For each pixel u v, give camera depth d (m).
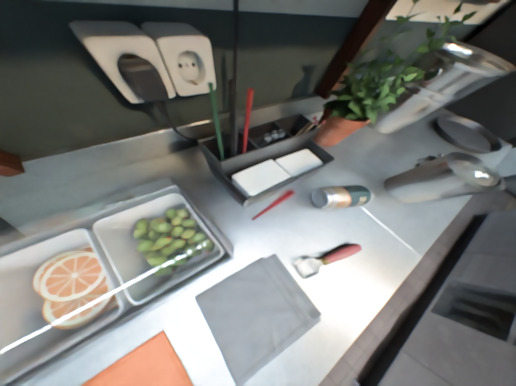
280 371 0.186
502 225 1.236
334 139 0.365
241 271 0.228
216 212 0.270
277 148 0.249
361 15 0.252
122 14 0.138
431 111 0.379
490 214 1.415
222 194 0.289
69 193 0.248
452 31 0.460
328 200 0.254
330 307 0.226
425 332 0.838
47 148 0.207
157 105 0.182
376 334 0.933
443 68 0.297
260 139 0.288
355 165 0.386
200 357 0.181
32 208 0.230
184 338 0.187
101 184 0.263
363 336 0.919
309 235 0.276
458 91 0.318
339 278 0.248
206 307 0.199
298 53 0.265
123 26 0.137
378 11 0.236
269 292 0.220
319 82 0.368
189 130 0.284
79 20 0.130
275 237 0.265
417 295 1.083
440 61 0.295
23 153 0.199
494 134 0.601
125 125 0.231
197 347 0.185
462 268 1.069
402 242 0.298
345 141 0.427
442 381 0.651
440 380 0.656
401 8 0.286
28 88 0.150
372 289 0.248
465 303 0.996
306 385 0.183
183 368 0.173
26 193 0.237
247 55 0.225
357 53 0.287
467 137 0.538
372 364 0.862
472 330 0.751
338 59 0.312
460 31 0.485
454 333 0.774
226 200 0.285
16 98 0.152
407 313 1.017
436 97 0.338
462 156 0.268
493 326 0.949
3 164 0.171
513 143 0.582
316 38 0.256
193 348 0.184
